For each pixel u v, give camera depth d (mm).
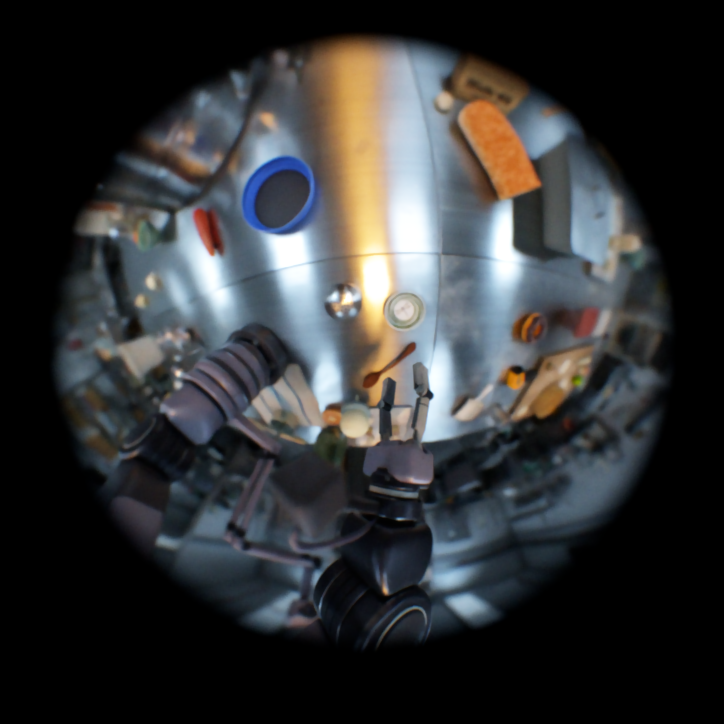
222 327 367
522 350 358
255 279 303
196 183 142
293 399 484
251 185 183
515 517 657
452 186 193
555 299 268
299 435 613
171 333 355
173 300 322
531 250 224
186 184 126
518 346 353
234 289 313
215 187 180
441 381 420
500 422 404
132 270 240
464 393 445
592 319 202
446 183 192
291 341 378
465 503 2360
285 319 350
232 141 117
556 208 126
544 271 240
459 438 2034
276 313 343
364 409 371
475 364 388
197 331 378
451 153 153
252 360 292
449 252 262
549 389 394
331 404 483
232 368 238
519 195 167
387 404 160
